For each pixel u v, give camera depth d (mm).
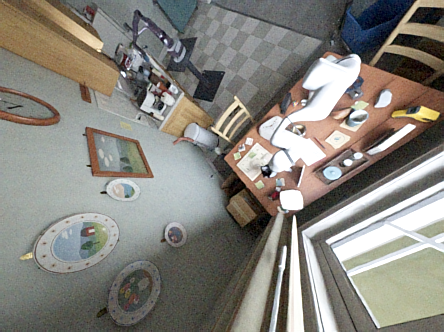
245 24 2241
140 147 1210
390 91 776
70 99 1071
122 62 2351
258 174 1137
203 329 559
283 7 1912
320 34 1627
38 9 1479
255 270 318
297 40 1765
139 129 1476
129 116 1516
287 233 669
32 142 666
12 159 569
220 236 1122
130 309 486
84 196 653
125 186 834
